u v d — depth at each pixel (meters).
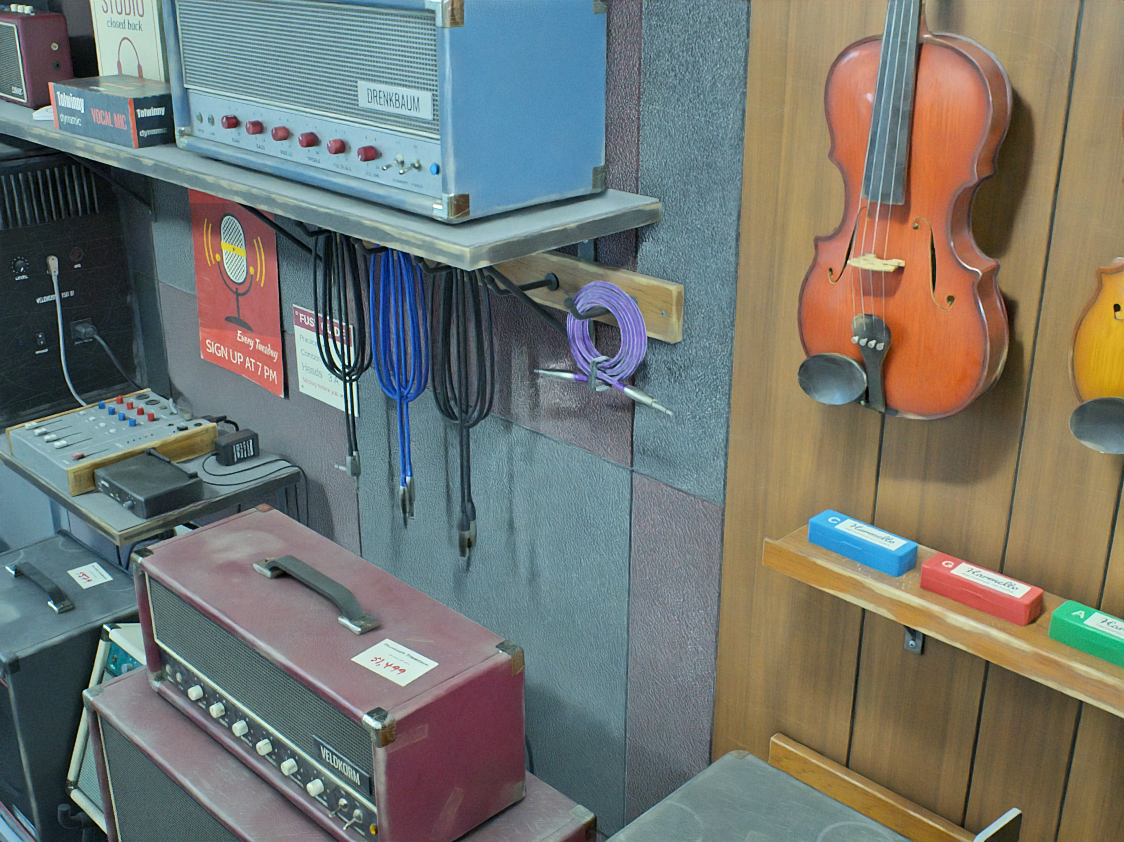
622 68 1.487
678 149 1.460
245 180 1.594
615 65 1.493
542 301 1.663
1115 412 1.068
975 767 1.393
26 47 2.053
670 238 1.504
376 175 1.430
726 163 1.416
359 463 2.033
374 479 2.098
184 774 1.744
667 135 1.466
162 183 2.343
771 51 1.336
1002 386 1.249
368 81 1.394
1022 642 1.163
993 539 1.302
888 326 1.183
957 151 1.110
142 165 1.745
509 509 1.862
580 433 1.708
